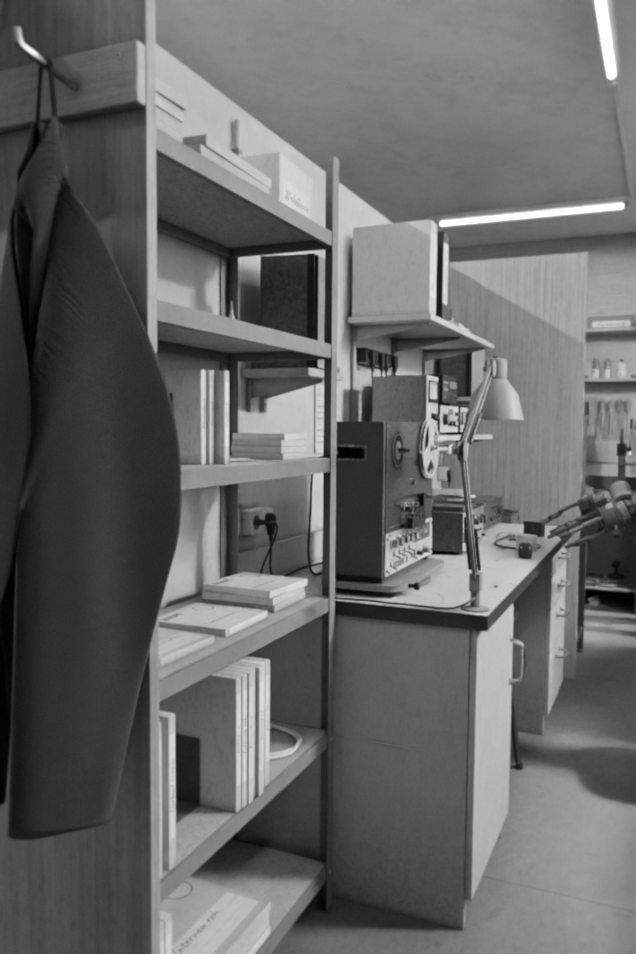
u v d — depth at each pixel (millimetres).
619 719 3412
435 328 2969
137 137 940
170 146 1296
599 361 5975
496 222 5580
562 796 2691
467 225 5669
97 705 921
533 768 2912
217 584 1872
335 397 1968
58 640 879
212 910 1713
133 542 952
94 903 1036
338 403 2810
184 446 1559
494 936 1945
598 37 2858
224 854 2086
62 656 883
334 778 2085
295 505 2523
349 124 3801
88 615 905
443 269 2883
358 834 2067
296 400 2503
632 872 2232
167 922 1370
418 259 2739
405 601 2037
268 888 1934
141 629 966
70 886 1051
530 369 3949
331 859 2050
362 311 2833
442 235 2870
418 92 3433
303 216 1770
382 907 2051
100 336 905
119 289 922
